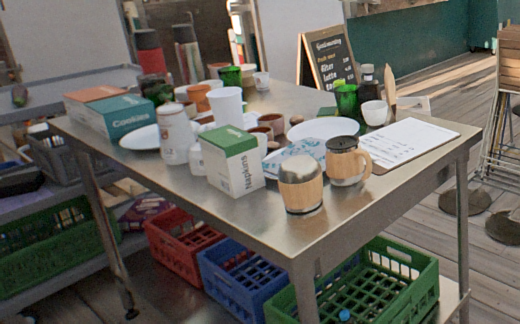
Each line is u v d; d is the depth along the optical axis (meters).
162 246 1.622
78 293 1.862
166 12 4.364
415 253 1.481
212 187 1.036
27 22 3.486
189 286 1.567
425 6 4.997
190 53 1.704
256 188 1.022
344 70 3.334
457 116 3.746
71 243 1.779
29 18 3.491
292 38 3.419
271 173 1.074
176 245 1.544
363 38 4.250
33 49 3.542
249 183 1.006
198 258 1.473
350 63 3.405
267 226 0.887
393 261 1.678
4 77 3.473
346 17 4.023
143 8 4.118
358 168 1.024
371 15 4.292
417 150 1.201
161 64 1.625
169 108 1.141
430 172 1.142
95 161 1.805
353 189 1.019
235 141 0.974
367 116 1.347
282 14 3.316
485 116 3.738
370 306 1.444
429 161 1.147
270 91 1.729
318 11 3.565
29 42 3.516
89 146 1.273
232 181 0.972
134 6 4.098
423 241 2.160
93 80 1.944
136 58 4.388
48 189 1.723
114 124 1.303
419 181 1.105
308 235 0.858
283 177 0.898
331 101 1.607
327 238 0.865
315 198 0.933
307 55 3.141
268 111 1.516
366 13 4.108
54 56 3.651
